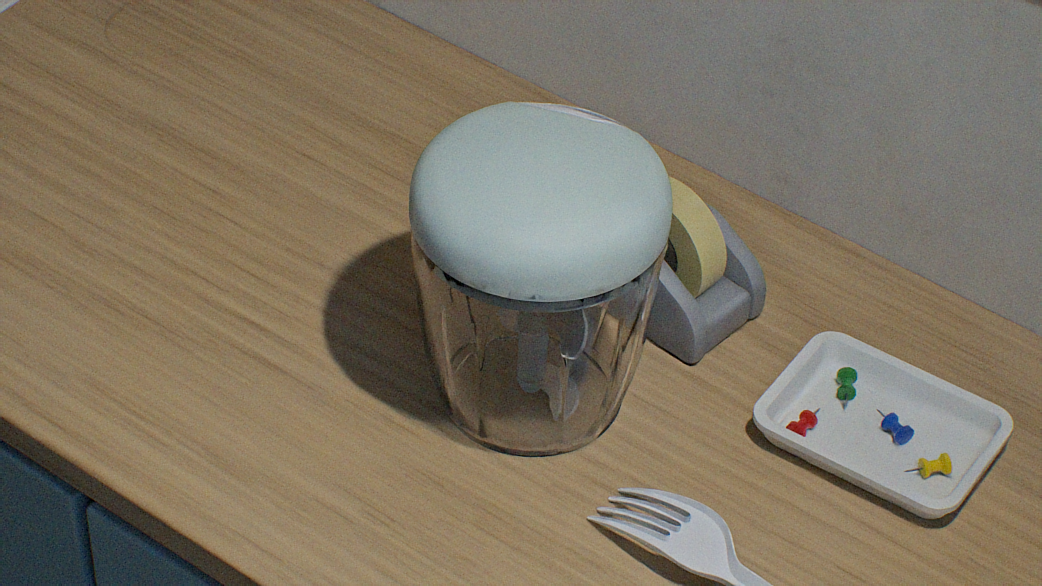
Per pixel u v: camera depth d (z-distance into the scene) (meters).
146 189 1.282
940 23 1.154
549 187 1.059
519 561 1.102
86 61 1.362
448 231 1.057
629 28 1.290
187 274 1.235
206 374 1.183
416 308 1.222
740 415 1.174
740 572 1.091
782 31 1.221
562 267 1.045
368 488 1.131
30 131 1.315
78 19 1.390
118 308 1.215
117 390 1.173
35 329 1.202
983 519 1.130
